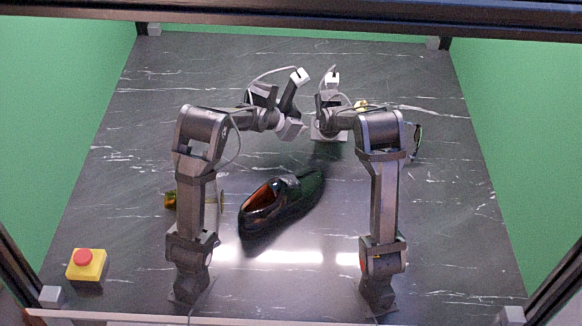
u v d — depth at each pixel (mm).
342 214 1263
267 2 512
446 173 1373
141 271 1131
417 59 1732
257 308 1081
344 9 515
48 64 1118
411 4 509
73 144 1273
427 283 1139
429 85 1636
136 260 1149
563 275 918
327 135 1282
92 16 529
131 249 1169
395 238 1004
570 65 997
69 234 1190
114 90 1556
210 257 1029
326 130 1203
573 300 1924
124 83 1581
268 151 1403
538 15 514
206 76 1621
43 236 1133
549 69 1079
